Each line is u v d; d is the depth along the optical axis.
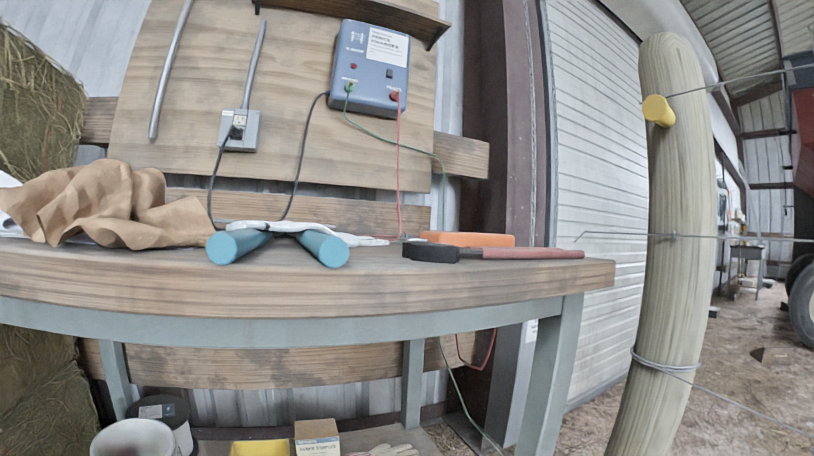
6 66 0.173
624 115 1.471
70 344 0.398
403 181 0.896
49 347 0.320
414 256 0.281
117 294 0.141
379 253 0.338
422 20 0.804
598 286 0.353
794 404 0.671
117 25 0.619
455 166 0.997
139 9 0.648
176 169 0.620
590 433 1.016
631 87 1.552
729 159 3.535
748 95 4.562
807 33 2.274
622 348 1.460
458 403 1.259
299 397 0.966
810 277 1.164
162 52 0.571
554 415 0.382
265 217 0.719
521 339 0.856
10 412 0.170
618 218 1.391
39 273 0.108
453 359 1.012
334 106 0.776
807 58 0.989
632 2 1.288
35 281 0.106
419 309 0.240
